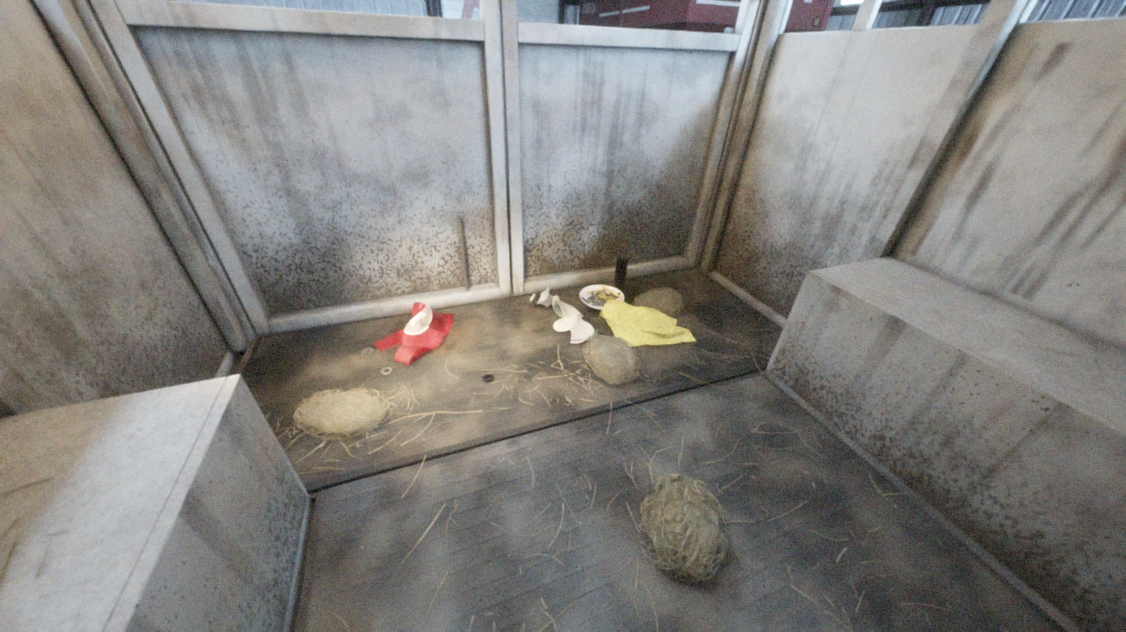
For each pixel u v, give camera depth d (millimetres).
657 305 1542
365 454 998
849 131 1253
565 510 888
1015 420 755
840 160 1293
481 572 779
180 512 493
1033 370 764
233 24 982
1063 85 843
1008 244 960
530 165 1450
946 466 873
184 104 1049
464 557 802
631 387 1228
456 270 1570
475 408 1138
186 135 1083
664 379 1263
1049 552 743
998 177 957
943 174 1053
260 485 698
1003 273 977
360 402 1077
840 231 1332
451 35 1142
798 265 1501
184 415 617
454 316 1534
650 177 1650
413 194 1364
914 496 946
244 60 1044
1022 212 930
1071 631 734
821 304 1084
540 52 1268
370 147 1246
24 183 739
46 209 773
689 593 758
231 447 629
